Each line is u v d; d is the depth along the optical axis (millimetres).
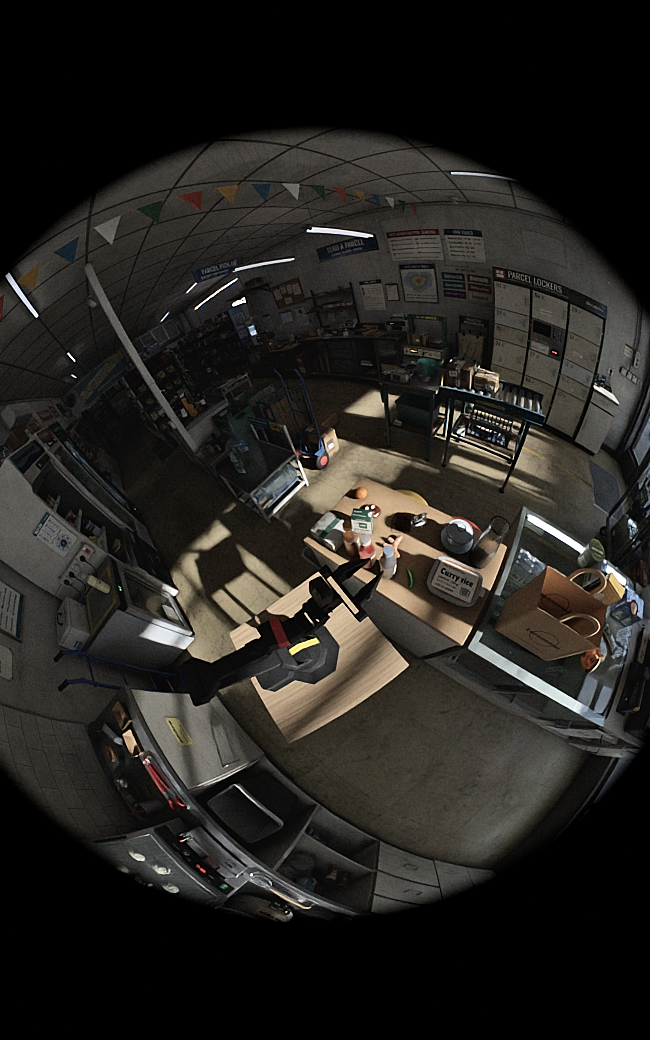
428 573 707
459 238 975
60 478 1269
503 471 1851
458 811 478
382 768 874
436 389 1534
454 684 1079
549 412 1771
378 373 3167
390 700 1146
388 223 1264
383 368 3094
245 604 1797
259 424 2041
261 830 492
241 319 4071
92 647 946
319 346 3824
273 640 461
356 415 2966
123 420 6131
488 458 1991
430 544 762
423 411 1899
